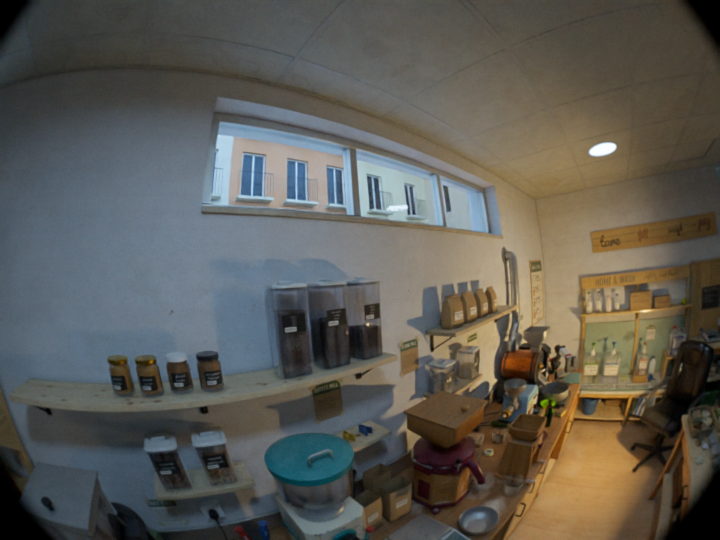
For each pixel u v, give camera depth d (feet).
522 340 7.575
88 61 1.359
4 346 0.743
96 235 1.818
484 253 6.152
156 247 2.257
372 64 2.990
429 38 2.450
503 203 7.396
